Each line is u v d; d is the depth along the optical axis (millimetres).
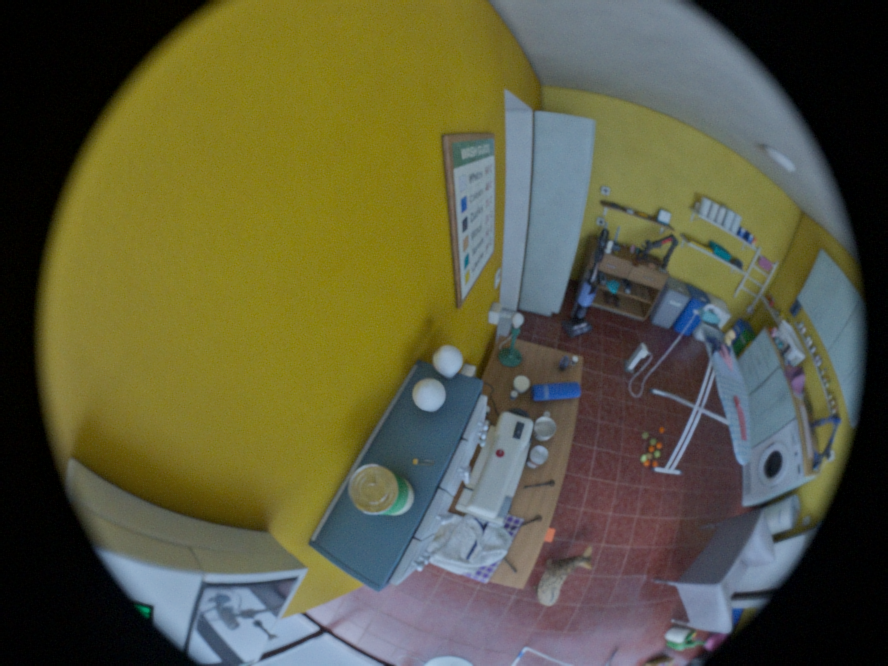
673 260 1969
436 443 421
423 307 519
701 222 1456
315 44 83
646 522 1026
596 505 1246
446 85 303
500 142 696
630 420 1644
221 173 100
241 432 177
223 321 148
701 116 504
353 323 325
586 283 1990
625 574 787
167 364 98
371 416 426
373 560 270
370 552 280
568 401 1095
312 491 293
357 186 249
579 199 1548
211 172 91
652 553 822
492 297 1191
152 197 52
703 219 1417
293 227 192
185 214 86
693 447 1293
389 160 278
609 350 2172
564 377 1191
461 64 304
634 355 1899
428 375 526
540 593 758
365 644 569
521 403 1120
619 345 2200
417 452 411
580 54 505
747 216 956
